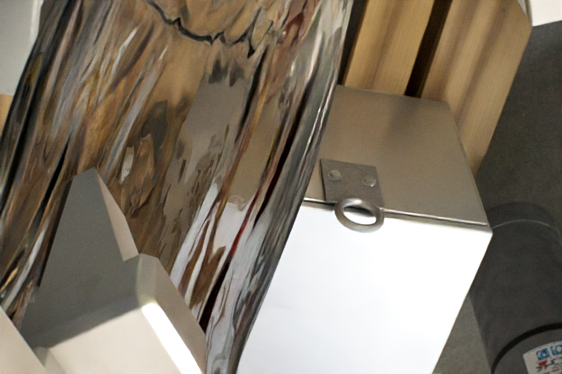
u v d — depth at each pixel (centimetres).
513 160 189.3
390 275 141.5
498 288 181.5
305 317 145.3
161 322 12.4
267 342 147.8
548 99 181.5
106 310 12.3
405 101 160.2
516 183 192.6
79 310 12.5
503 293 179.8
